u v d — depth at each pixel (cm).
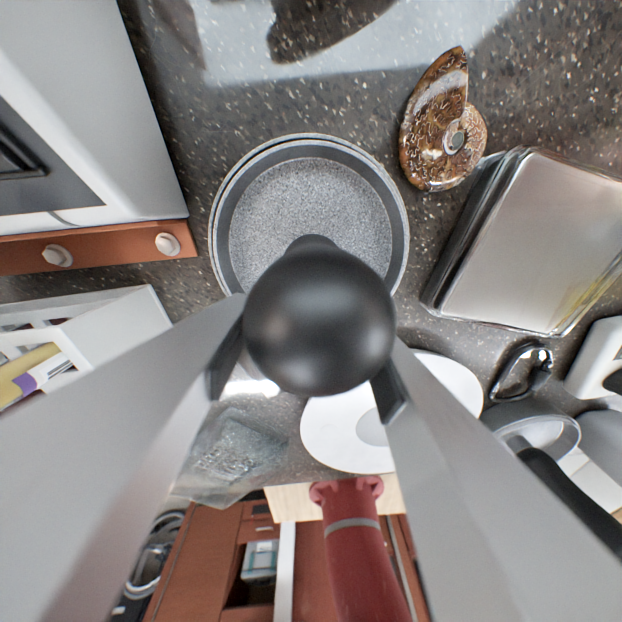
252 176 10.6
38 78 5.5
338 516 46.6
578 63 10.5
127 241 13.0
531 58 10.4
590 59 10.5
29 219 8.0
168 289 15.0
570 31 10.0
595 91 11.1
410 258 14.8
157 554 193.3
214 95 10.4
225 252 12.3
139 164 8.7
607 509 78.1
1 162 6.1
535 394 22.4
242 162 9.9
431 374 5.3
